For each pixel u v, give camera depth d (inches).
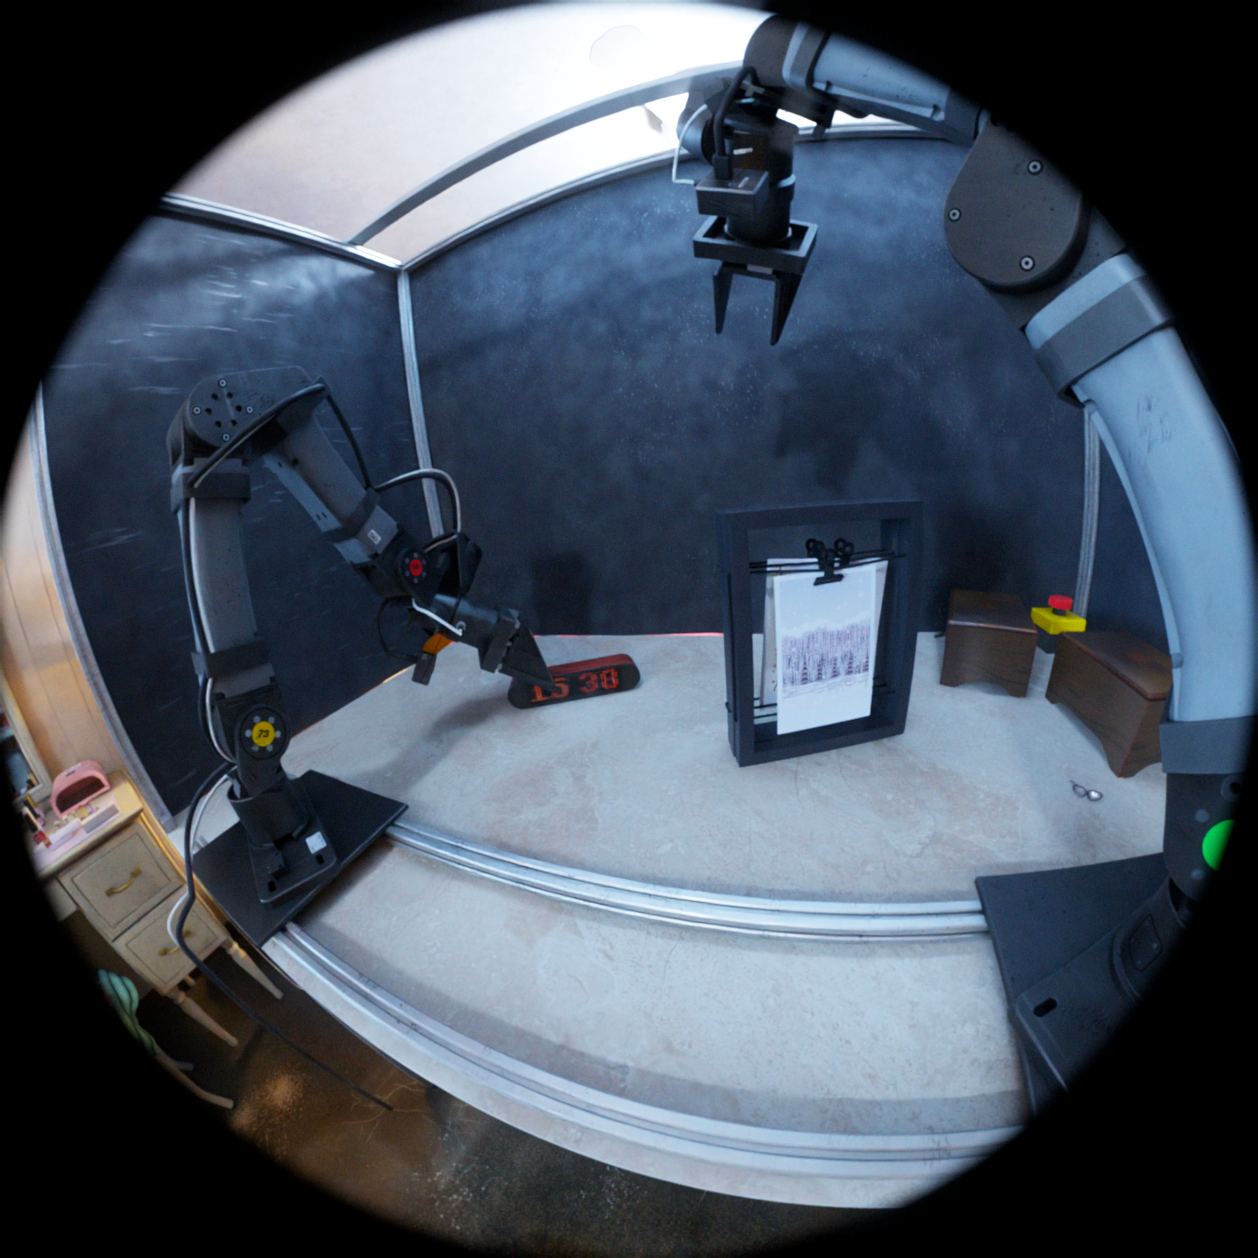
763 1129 4.26
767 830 12.46
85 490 10.14
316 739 21.68
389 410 28.90
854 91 4.26
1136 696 8.80
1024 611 16.74
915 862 9.81
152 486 13.55
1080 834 8.22
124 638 12.65
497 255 24.69
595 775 16.61
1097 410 3.78
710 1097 5.44
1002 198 3.10
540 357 26.89
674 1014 7.37
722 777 15.39
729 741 17.32
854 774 14.06
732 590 13.62
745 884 10.65
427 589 17.94
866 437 22.29
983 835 9.79
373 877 11.86
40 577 20.22
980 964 6.35
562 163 37.16
